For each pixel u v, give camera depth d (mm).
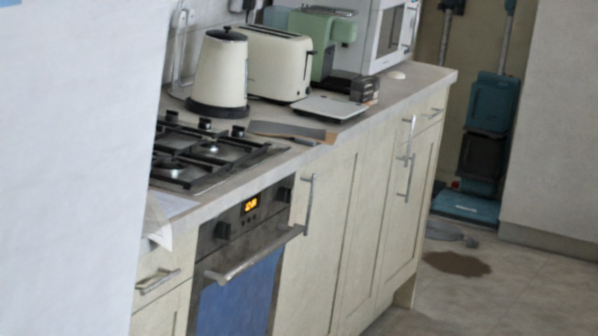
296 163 3627
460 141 6830
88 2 2197
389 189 4634
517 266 5972
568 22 5954
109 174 2407
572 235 6124
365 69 4672
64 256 2322
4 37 1993
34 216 2196
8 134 2065
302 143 3744
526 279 5823
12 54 2024
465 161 6453
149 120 2506
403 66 5001
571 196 6093
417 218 5118
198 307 3270
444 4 6633
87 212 2363
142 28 2395
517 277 5832
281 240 3541
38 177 2179
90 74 2259
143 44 2412
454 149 6849
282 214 3682
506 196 6198
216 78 3876
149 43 2433
